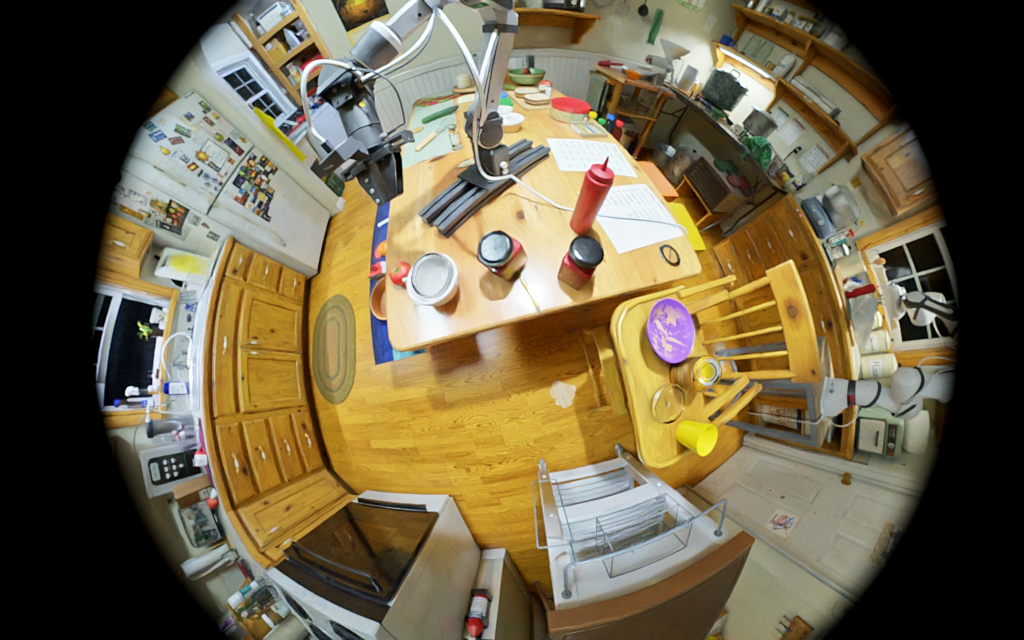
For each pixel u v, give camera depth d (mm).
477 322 397
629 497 542
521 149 459
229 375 360
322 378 1077
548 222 440
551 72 761
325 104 738
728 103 446
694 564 157
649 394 365
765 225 621
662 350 367
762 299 803
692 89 634
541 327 1154
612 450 1011
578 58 635
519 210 448
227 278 387
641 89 838
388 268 424
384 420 1044
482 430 1046
